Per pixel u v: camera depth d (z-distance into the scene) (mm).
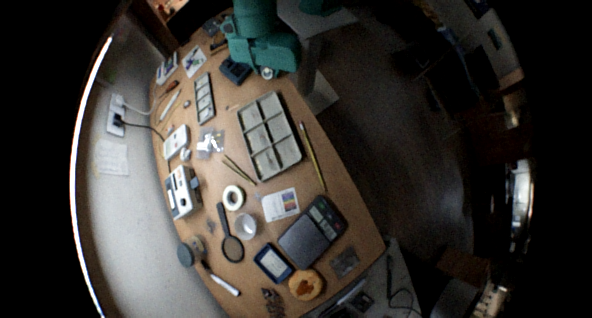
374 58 1240
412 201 1147
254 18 172
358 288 340
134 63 225
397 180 1152
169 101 350
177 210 271
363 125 1170
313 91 1156
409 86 1243
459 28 650
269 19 188
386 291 360
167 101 350
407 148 1181
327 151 361
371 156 1154
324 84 1166
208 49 371
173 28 723
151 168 315
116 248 86
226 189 324
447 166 1206
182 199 267
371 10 1328
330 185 356
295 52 257
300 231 320
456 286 282
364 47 1246
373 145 1162
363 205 356
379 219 1120
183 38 973
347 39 1242
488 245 991
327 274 339
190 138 345
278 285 331
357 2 1333
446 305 266
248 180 345
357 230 351
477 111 919
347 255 338
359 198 357
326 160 360
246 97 362
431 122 1229
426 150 1196
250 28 189
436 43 910
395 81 1233
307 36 437
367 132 1167
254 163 346
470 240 1171
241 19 170
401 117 1201
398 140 1180
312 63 796
